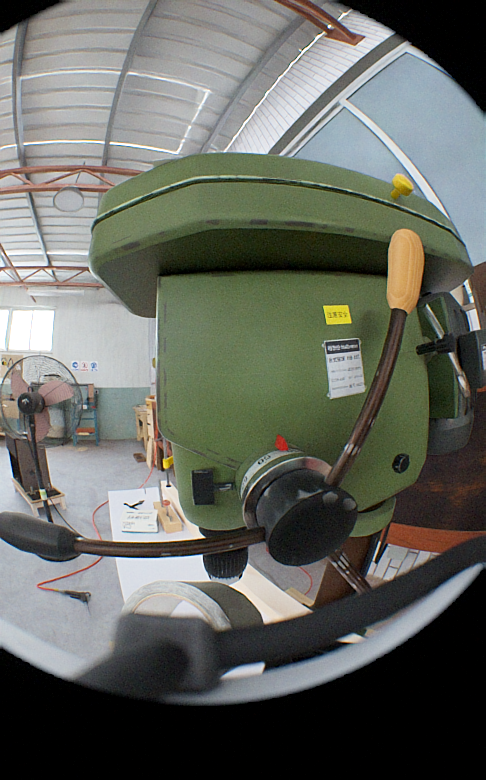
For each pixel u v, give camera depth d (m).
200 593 0.082
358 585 0.058
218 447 0.172
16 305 4.208
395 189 0.145
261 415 0.176
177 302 0.198
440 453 0.170
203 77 1.022
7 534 0.059
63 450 3.310
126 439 4.646
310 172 0.160
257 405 0.178
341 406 0.173
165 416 0.180
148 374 5.199
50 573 0.579
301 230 0.152
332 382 0.177
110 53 0.617
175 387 0.183
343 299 0.193
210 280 0.201
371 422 0.089
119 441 4.435
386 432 0.163
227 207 0.151
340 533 0.075
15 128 0.972
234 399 0.179
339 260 0.192
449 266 0.158
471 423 0.142
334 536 0.075
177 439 0.176
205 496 0.158
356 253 0.176
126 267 0.197
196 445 0.174
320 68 0.568
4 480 1.579
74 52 0.479
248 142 1.558
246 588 0.239
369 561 0.138
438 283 0.211
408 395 0.168
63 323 4.640
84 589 0.546
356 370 0.178
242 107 1.360
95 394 4.627
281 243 0.171
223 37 0.565
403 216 0.149
